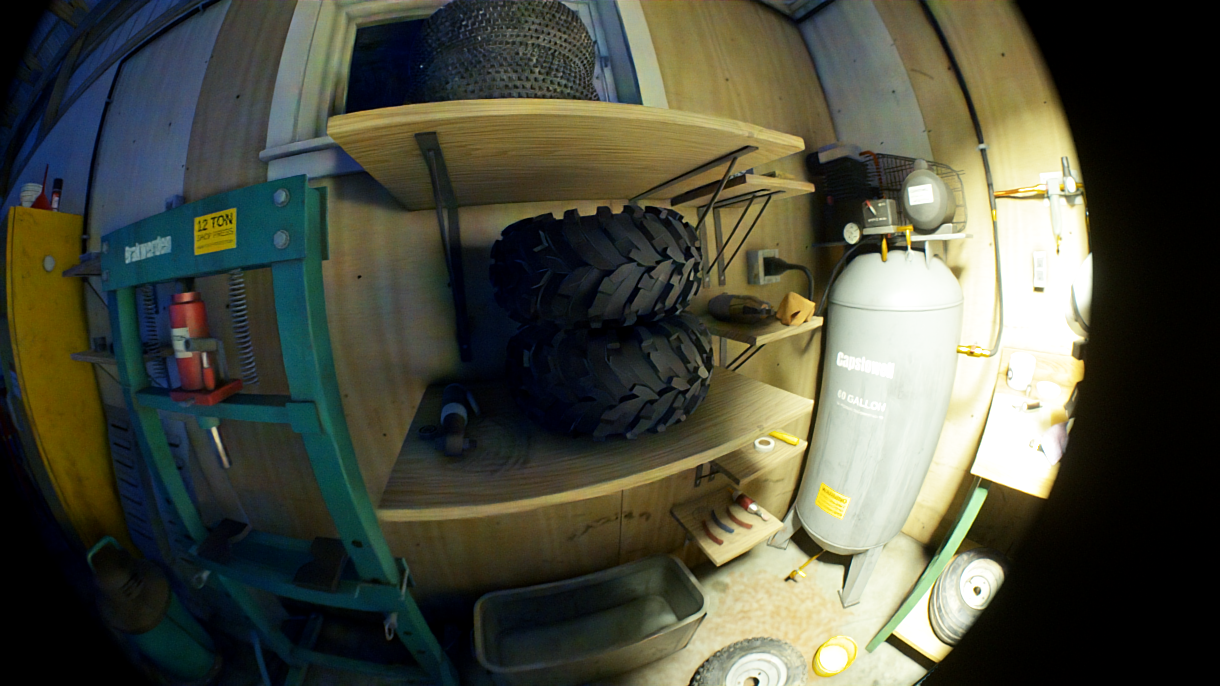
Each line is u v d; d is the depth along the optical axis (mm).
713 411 442
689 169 515
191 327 352
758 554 829
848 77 789
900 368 462
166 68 507
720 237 829
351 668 388
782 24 912
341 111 798
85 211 418
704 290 827
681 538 857
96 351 387
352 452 444
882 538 394
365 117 270
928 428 376
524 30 359
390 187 491
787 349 899
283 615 543
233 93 590
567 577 789
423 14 828
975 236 382
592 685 453
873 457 490
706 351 411
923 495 451
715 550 609
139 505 373
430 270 709
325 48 716
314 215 420
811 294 678
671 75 802
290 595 354
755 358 871
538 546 768
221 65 570
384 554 432
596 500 792
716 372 602
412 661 534
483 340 732
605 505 798
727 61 842
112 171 477
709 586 763
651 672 462
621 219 392
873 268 583
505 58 335
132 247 302
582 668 448
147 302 337
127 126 481
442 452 413
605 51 881
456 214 712
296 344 384
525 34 362
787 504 963
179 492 346
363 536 400
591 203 767
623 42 779
